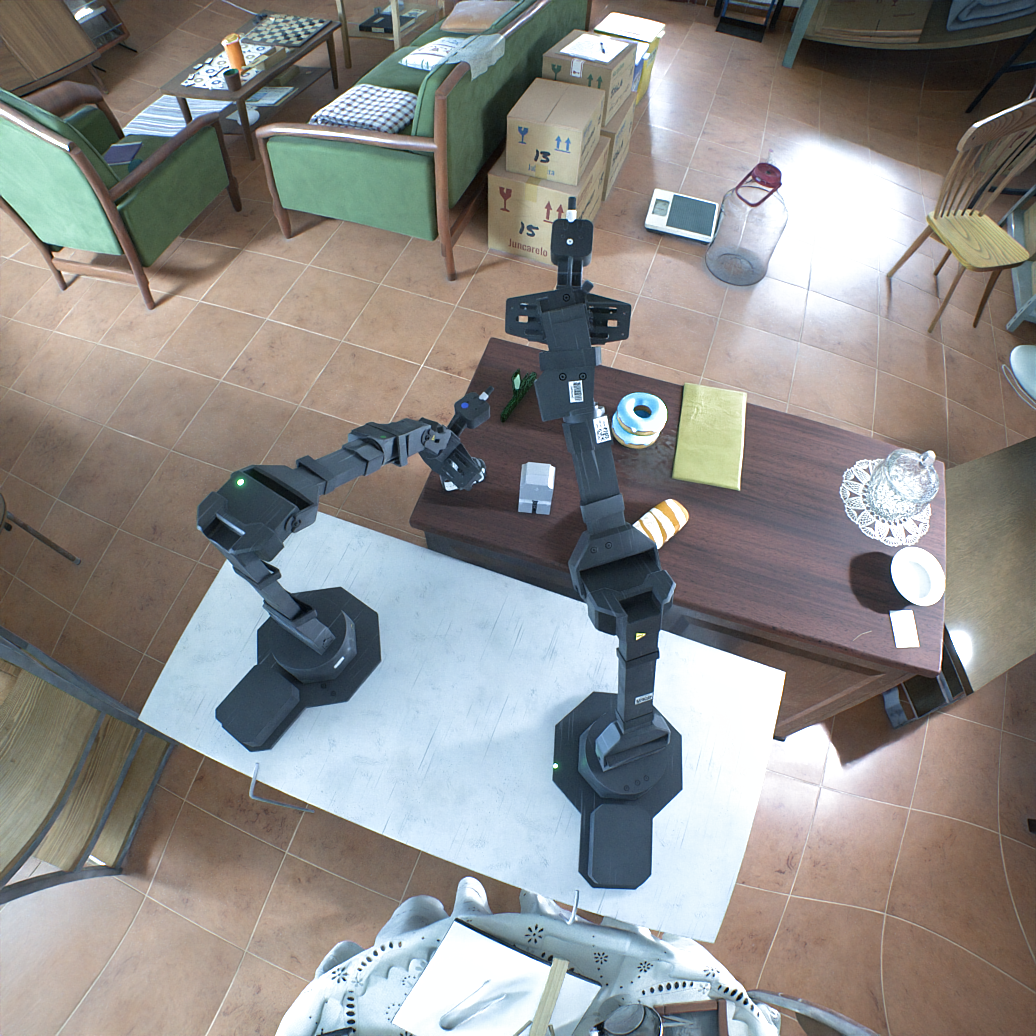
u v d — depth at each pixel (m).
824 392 2.443
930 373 2.525
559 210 2.463
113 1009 1.456
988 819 1.713
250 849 1.662
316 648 0.985
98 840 1.566
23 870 1.581
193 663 1.084
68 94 2.349
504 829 0.983
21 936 1.524
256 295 2.588
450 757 1.030
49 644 1.888
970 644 1.522
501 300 2.607
